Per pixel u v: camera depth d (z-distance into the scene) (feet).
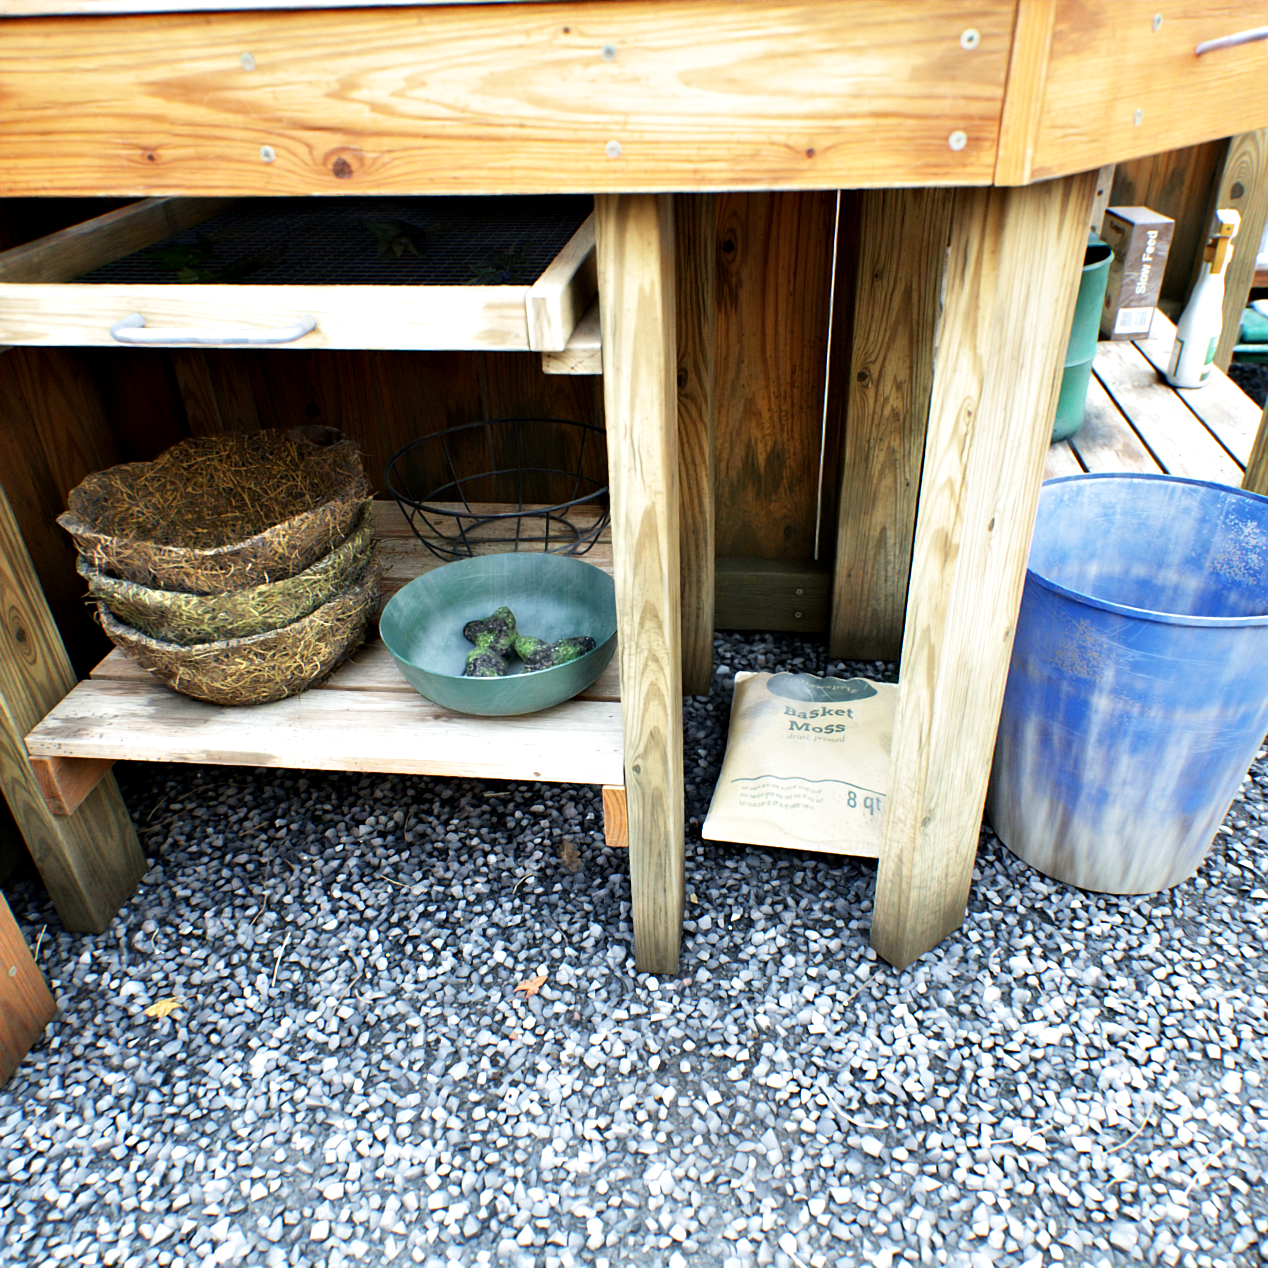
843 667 4.475
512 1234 2.533
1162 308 7.638
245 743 2.908
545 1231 2.547
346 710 3.021
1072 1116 2.743
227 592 2.738
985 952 3.196
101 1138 2.779
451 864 3.561
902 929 3.038
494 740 2.878
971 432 2.246
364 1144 2.729
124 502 3.048
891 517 4.145
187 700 3.093
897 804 2.861
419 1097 2.845
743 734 3.731
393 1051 2.956
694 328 3.541
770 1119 2.740
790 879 3.462
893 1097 2.811
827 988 3.085
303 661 2.955
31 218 3.753
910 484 4.064
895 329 3.767
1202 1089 2.782
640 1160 2.682
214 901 3.487
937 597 2.484
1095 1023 2.960
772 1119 2.741
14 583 2.920
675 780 2.834
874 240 3.621
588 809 3.779
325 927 3.363
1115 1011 3.016
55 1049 3.033
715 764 3.987
